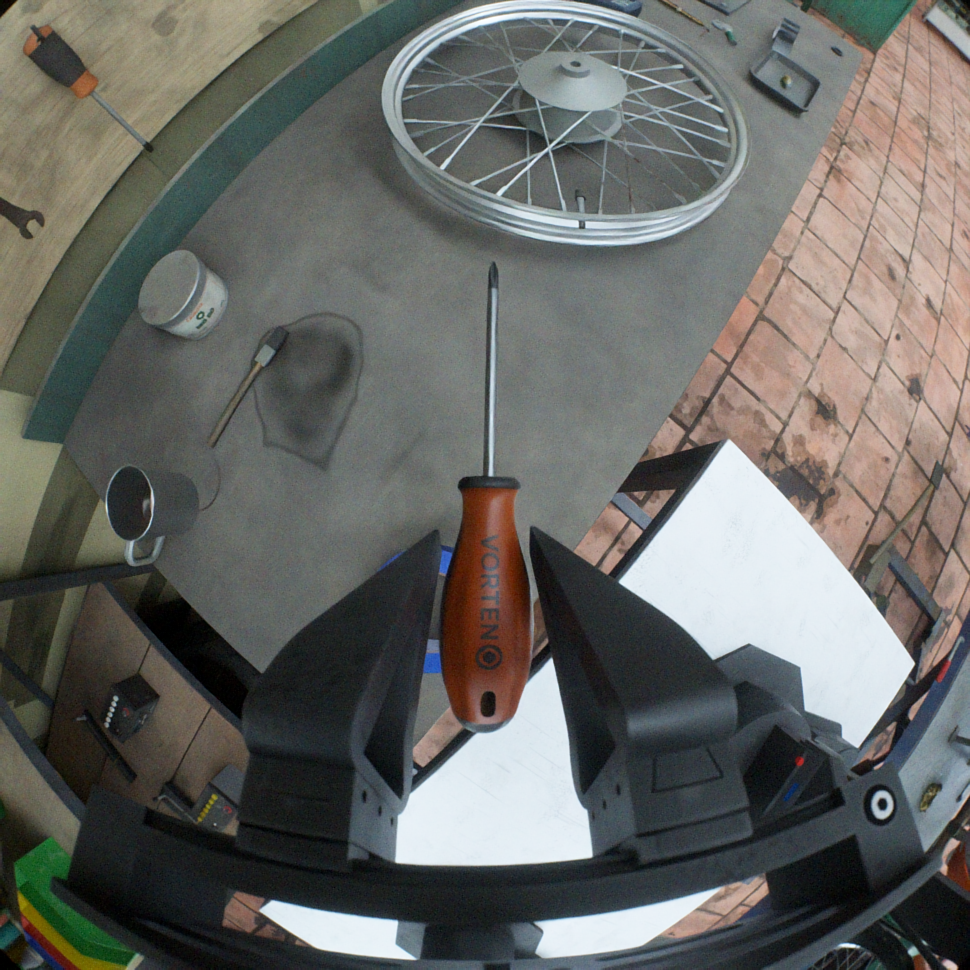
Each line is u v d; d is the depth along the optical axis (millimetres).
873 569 1149
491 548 118
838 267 1274
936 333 1253
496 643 113
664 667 67
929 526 1228
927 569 1221
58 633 649
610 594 91
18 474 423
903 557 1228
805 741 293
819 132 444
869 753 1198
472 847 422
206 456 448
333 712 60
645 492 1267
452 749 449
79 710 665
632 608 85
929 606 1175
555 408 439
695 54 381
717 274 440
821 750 271
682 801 52
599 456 436
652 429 436
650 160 447
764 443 1262
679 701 60
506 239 447
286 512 443
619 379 439
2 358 308
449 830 424
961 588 1208
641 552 432
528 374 441
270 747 58
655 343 439
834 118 445
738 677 413
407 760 92
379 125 459
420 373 444
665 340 439
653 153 448
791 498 1252
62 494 535
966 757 622
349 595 93
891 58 1314
